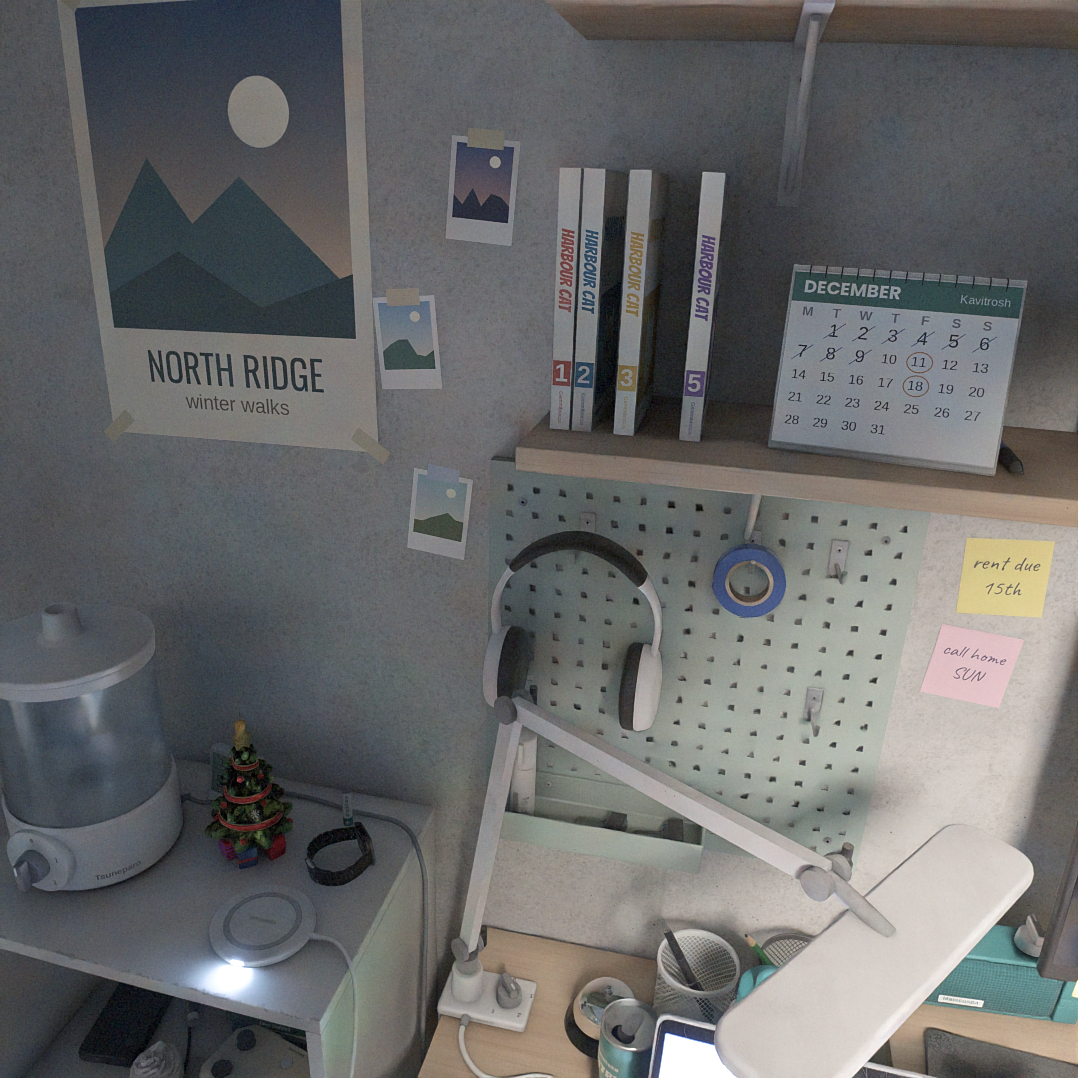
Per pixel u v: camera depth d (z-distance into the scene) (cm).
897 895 52.8
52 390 93.2
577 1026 89.8
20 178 85.5
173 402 90.0
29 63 81.2
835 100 67.4
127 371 90.0
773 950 96.9
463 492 86.0
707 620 83.3
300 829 94.8
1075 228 66.6
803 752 85.8
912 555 76.7
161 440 92.2
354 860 90.7
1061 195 66.0
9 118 83.6
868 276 59.7
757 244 72.4
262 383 87.0
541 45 70.9
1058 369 70.3
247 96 77.5
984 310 57.5
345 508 89.9
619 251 70.3
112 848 83.6
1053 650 78.3
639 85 70.3
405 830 94.2
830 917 93.7
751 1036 43.5
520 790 88.8
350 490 89.0
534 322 78.9
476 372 81.7
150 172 82.0
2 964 90.8
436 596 91.0
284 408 87.4
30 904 83.0
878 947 49.0
